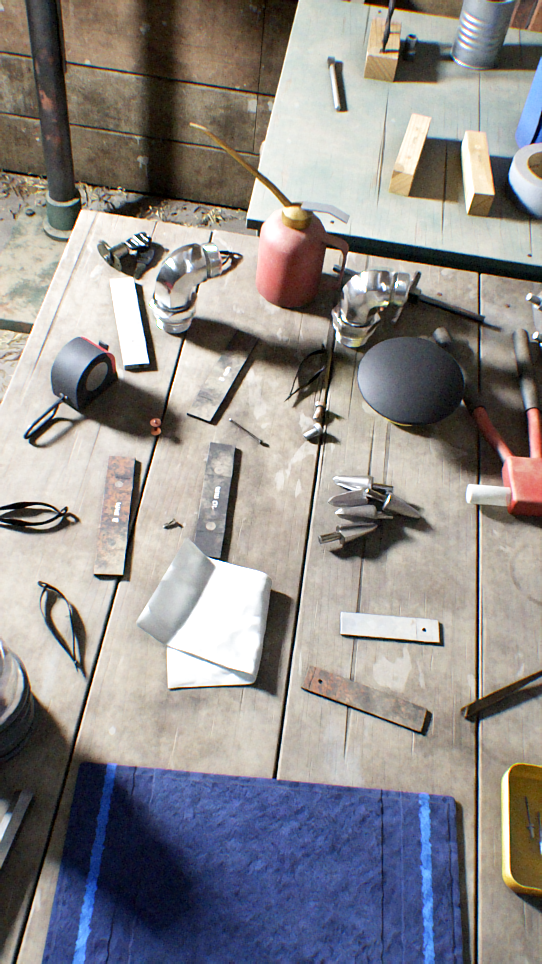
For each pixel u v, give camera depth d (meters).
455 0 2.163
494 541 1.014
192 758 0.845
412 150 1.363
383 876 0.795
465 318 1.218
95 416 1.067
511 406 1.134
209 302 1.193
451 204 1.358
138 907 0.764
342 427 1.090
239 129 2.507
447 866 0.805
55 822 0.802
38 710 0.858
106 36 2.346
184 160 2.607
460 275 1.267
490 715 0.895
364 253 1.334
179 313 1.118
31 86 2.489
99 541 0.964
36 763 0.829
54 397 1.078
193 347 1.144
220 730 0.862
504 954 0.772
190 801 0.818
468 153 1.373
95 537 0.972
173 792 0.821
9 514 0.979
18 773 0.823
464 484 1.057
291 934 0.762
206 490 1.014
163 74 2.407
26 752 0.834
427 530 1.015
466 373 1.132
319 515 1.014
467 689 0.909
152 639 0.910
